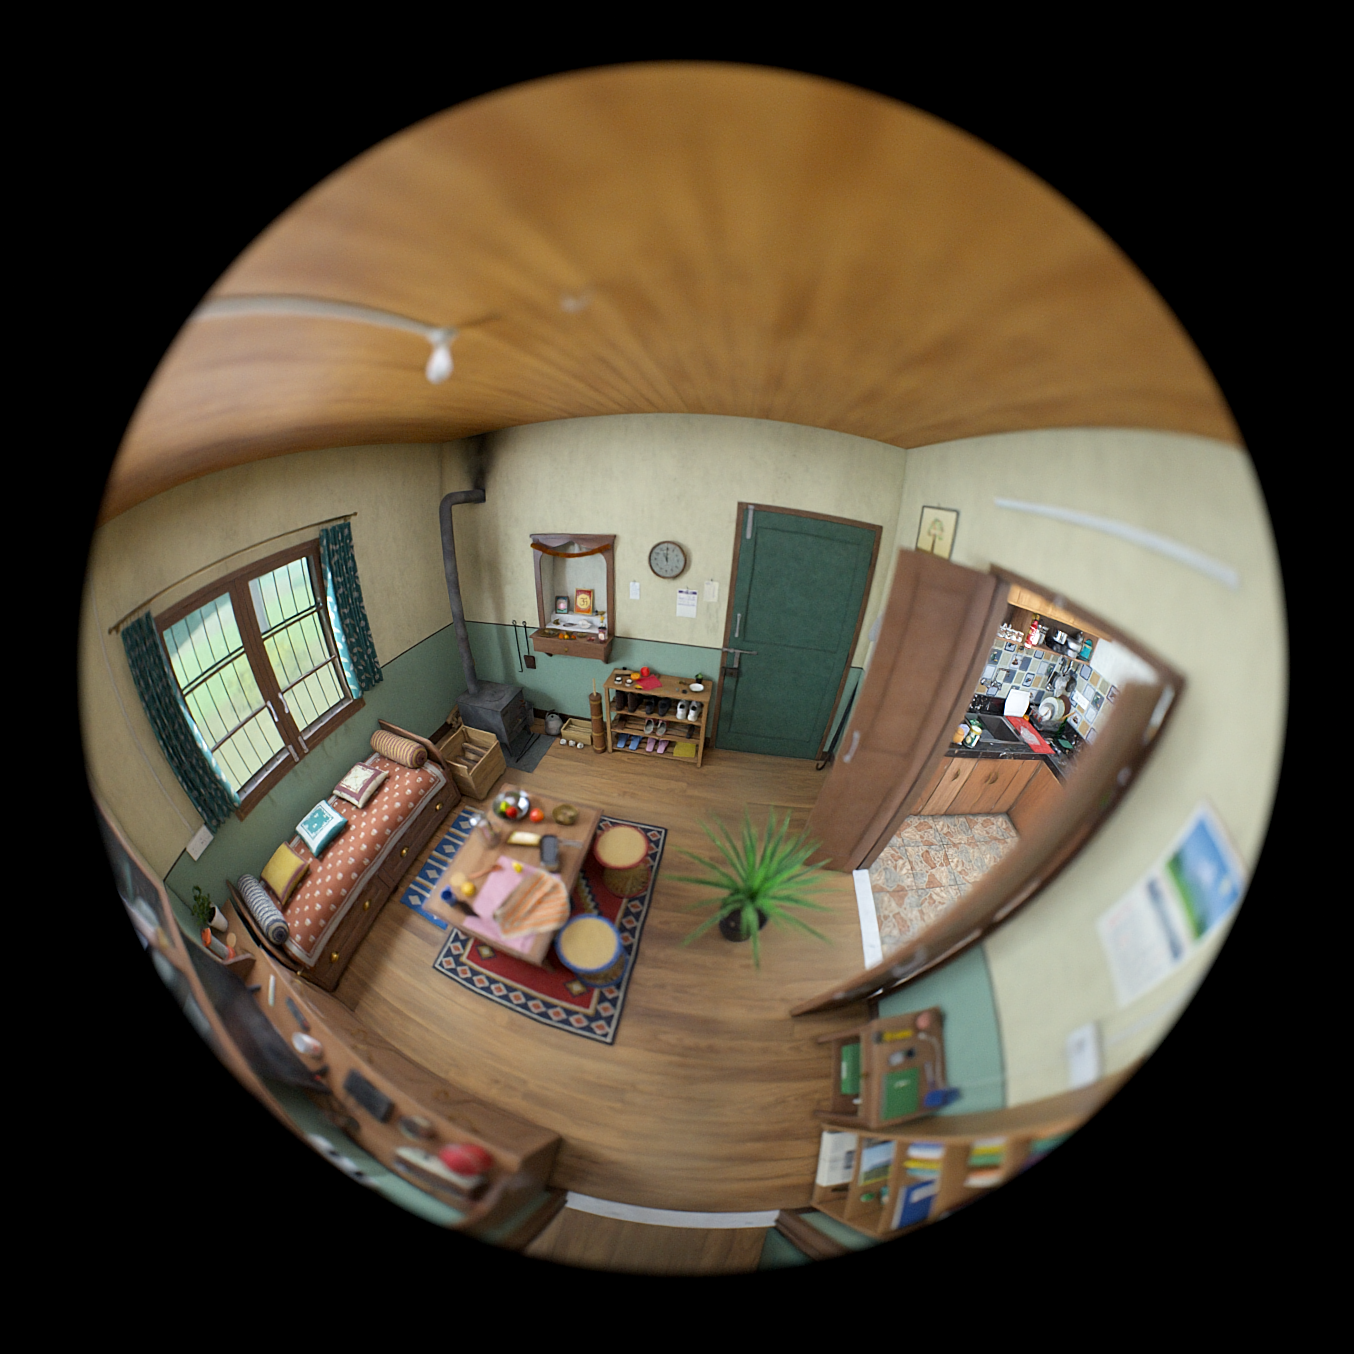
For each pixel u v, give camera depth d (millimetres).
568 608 3000
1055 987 281
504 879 1446
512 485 2330
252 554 848
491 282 376
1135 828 275
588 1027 1098
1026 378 398
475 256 264
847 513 2091
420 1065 567
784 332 698
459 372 871
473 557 2662
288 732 1242
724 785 2773
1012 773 2071
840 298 449
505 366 930
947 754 2060
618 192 175
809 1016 1170
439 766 2072
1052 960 356
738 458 2053
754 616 2553
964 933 692
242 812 776
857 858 1915
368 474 1581
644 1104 741
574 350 888
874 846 1872
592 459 2181
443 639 2831
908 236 169
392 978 988
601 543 2448
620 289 513
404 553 2165
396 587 2156
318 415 670
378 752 1937
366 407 857
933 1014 678
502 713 2642
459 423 1676
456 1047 790
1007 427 763
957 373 586
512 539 2542
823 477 2012
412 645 2437
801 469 2015
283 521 1016
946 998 698
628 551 2469
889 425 1392
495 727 2702
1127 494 318
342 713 1728
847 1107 560
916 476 1709
